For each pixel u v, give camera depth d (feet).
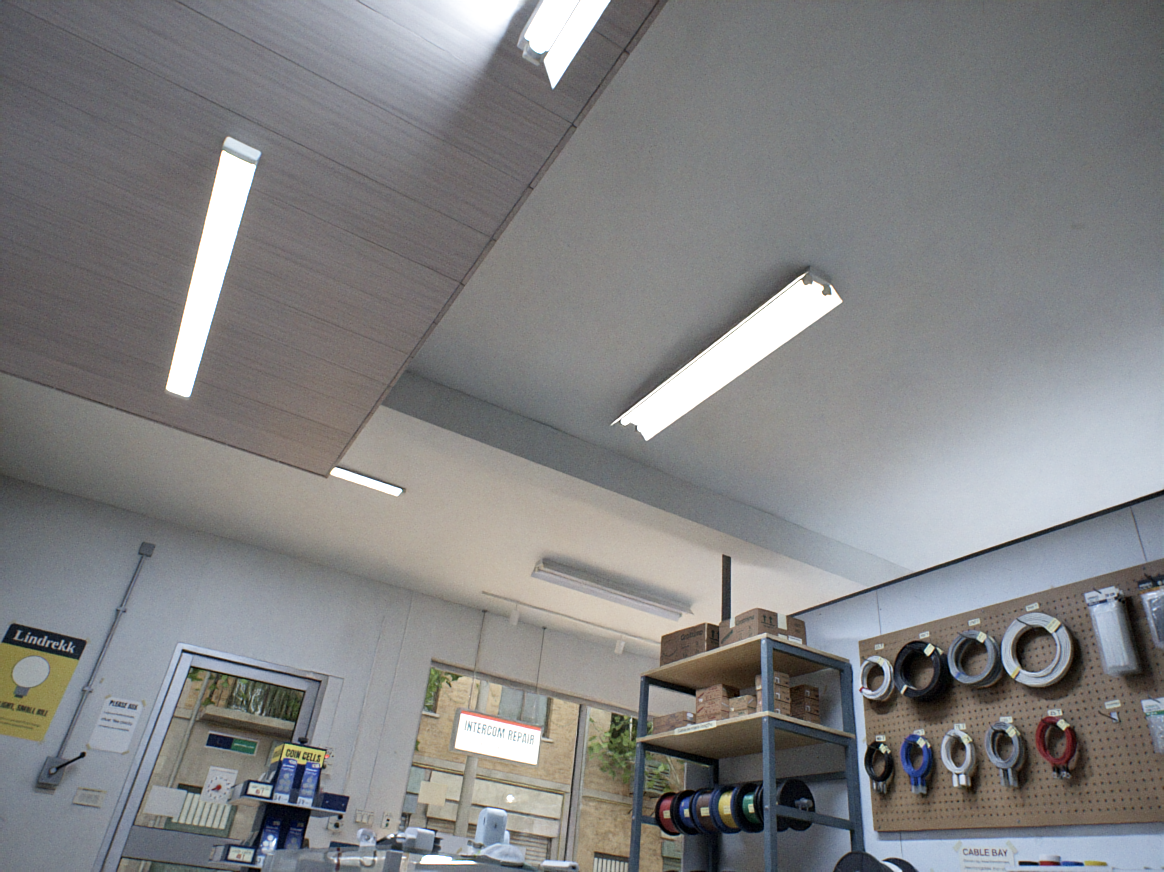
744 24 6.775
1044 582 9.480
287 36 5.038
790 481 13.321
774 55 6.983
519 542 16.671
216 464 15.014
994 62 6.832
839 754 11.222
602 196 8.533
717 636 12.757
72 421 14.143
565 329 10.515
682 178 8.221
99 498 16.989
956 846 9.286
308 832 16.598
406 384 11.588
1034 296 9.128
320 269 6.892
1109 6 6.345
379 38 4.985
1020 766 8.895
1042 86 6.971
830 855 10.767
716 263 9.204
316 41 5.047
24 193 6.478
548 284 9.804
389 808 17.585
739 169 8.051
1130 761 7.967
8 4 5.051
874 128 7.495
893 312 9.594
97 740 15.415
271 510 16.587
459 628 20.160
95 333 8.081
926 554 15.152
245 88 5.402
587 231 8.987
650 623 20.191
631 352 10.788
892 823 10.034
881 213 8.340
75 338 8.194
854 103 7.297
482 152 5.651
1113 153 7.459
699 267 9.287
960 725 9.692
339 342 7.778
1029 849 8.583
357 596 19.171
